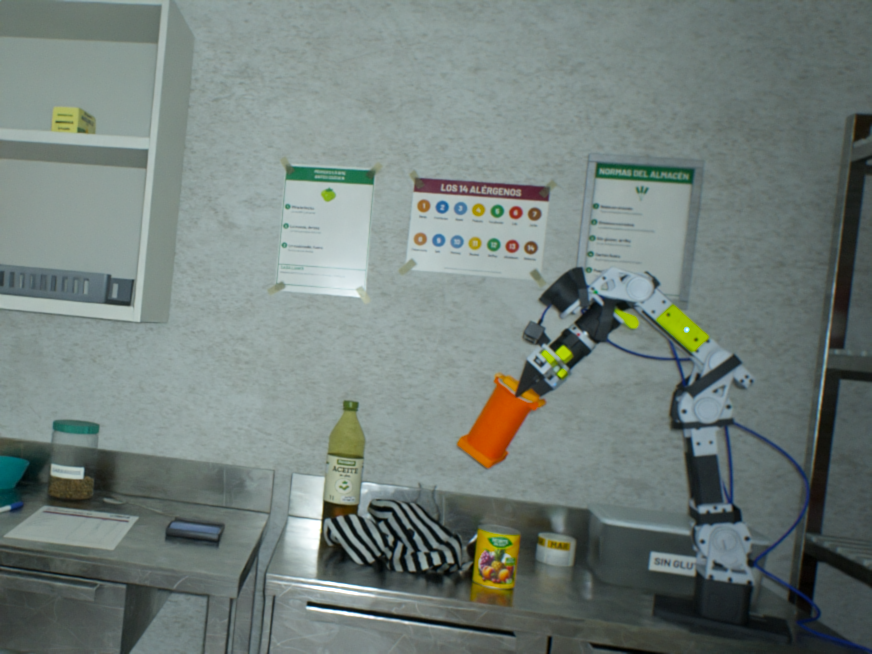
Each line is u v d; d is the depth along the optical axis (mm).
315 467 2239
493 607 1639
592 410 2128
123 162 2209
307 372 2237
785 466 2061
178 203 2266
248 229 2253
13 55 2328
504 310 2156
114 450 2314
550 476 2147
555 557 1982
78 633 1724
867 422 2031
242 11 2244
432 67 2171
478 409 2171
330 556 1876
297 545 1941
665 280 2091
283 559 1817
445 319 2179
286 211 2235
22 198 2333
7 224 2341
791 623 1705
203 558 1768
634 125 2098
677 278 2086
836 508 2045
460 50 2159
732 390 2076
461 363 2175
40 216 2326
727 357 1638
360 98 2201
